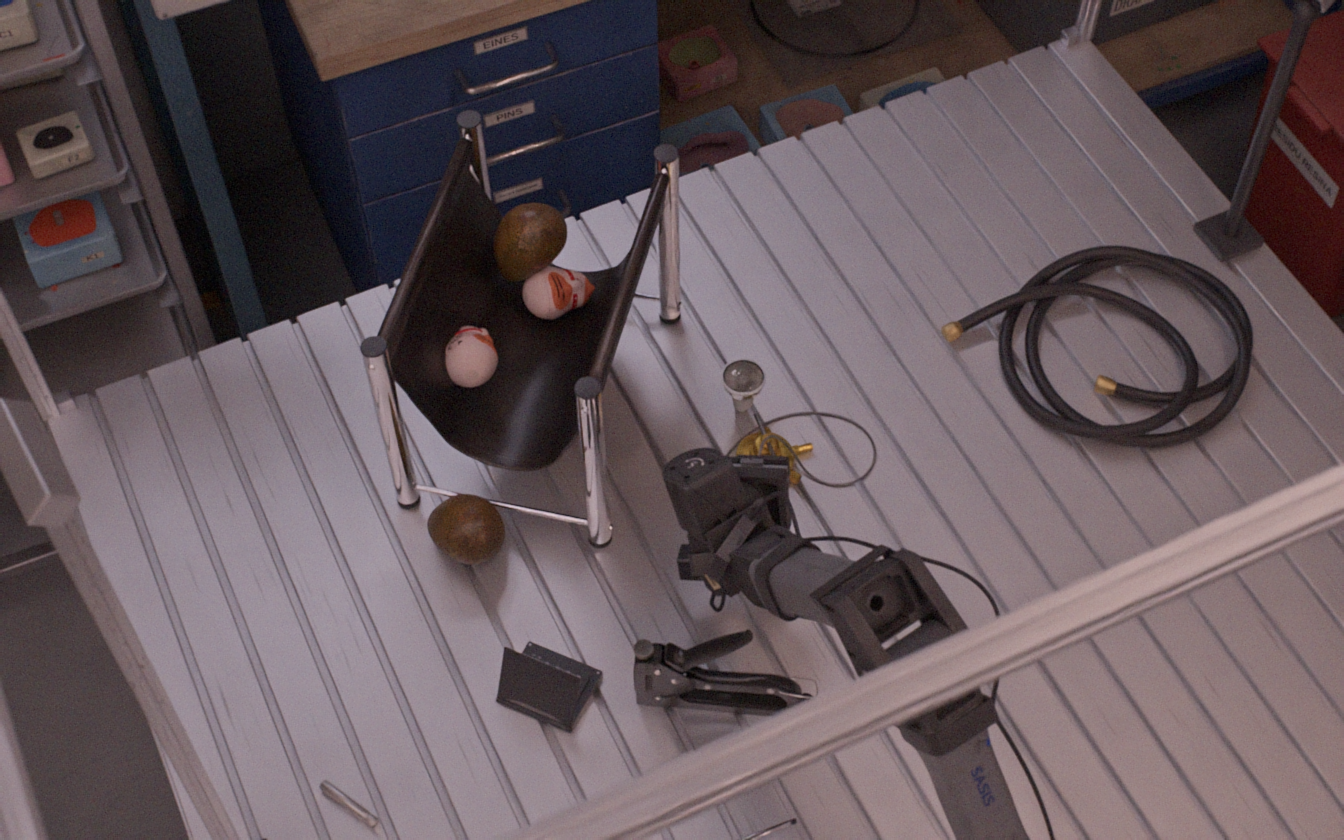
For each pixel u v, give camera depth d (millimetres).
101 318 2773
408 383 1946
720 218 2314
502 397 2064
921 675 848
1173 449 2110
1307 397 2148
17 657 2929
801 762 834
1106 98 2422
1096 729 1916
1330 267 3134
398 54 2453
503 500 2085
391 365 1924
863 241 2290
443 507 2003
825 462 2106
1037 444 2116
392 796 1884
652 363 2189
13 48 2216
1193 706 1929
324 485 2098
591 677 1949
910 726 1590
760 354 2194
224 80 3305
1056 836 1851
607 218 2317
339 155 2731
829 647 1987
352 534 2061
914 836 1853
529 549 2047
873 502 2080
